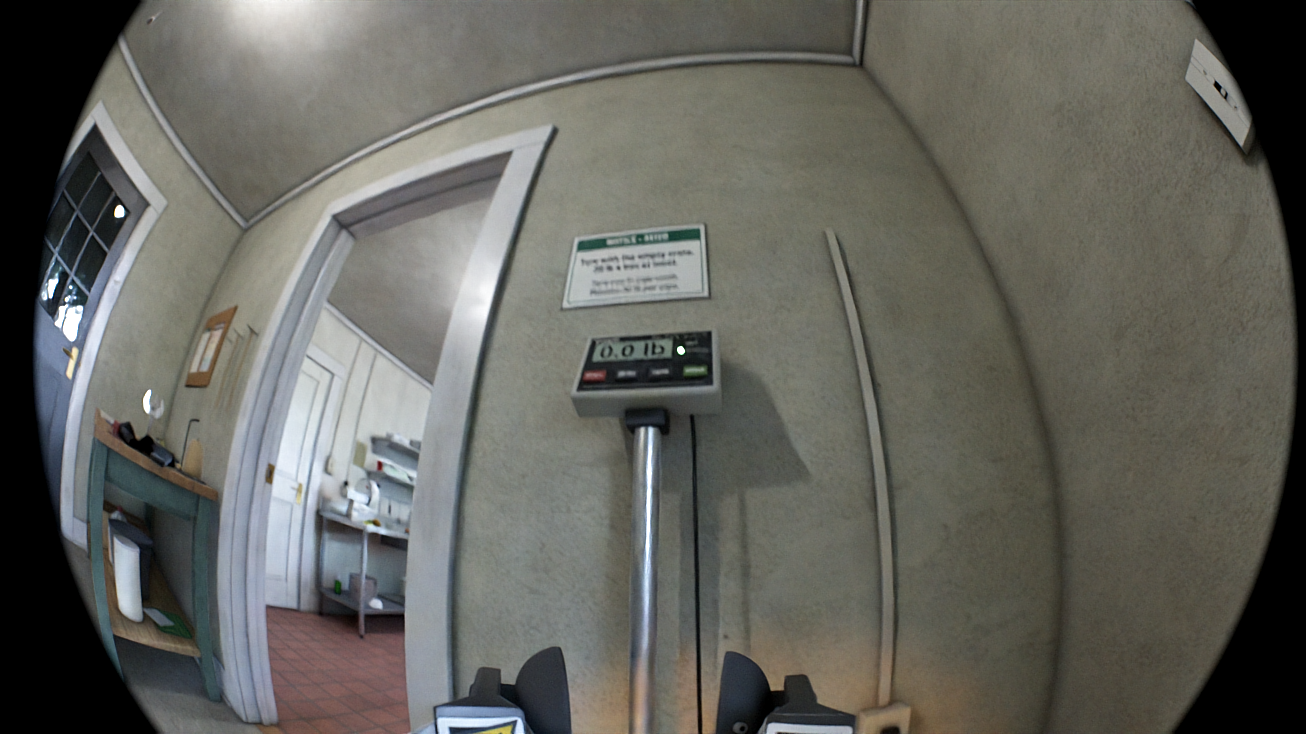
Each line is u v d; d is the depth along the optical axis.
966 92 0.639
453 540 0.625
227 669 0.415
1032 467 0.524
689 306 0.784
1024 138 0.496
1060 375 0.505
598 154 1.065
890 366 0.668
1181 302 0.195
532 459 0.689
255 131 1.151
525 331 0.816
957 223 0.792
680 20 1.146
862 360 0.668
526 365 0.778
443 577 0.584
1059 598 0.392
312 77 1.046
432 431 0.720
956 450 0.577
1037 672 0.335
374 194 1.220
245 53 0.728
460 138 1.303
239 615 0.570
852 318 0.708
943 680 0.399
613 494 0.643
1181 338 0.200
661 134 1.069
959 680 0.389
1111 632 0.225
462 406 0.735
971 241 0.763
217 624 0.513
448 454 0.693
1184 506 0.159
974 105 0.627
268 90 0.985
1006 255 0.655
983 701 0.350
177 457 0.888
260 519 0.808
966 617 0.442
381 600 2.445
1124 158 0.254
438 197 1.258
